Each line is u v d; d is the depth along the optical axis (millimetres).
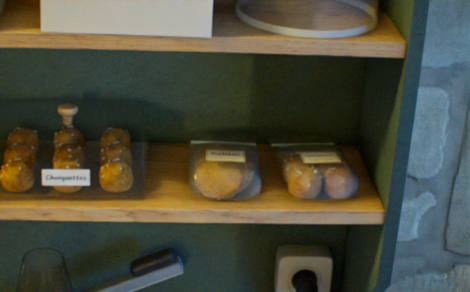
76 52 1401
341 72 1446
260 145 1478
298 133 1481
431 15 1440
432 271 1626
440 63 1474
